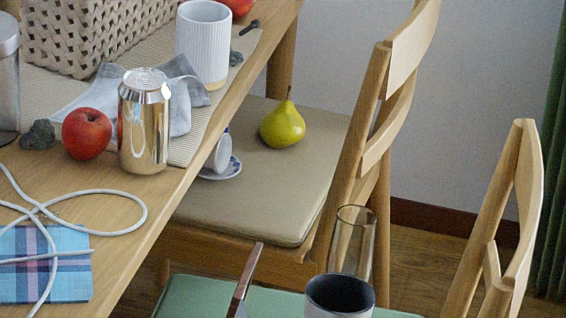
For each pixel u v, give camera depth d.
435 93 3.082
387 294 2.844
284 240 2.377
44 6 2.151
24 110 2.101
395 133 2.420
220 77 2.178
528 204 1.891
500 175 2.068
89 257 1.820
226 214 2.415
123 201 1.935
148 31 2.302
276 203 2.448
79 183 1.962
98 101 2.130
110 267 1.813
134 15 2.249
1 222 1.874
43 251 1.823
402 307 2.995
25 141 2.015
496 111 3.067
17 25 1.974
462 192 3.174
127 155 1.967
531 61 2.998
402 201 3.214
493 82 3.039
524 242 1.779
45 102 2.126
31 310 1.718
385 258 2.803
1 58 1.947
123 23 2.228
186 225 2.422
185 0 2.385
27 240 1.840
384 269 2.813
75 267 1.801
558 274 3.050
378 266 2.809
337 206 2.329
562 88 2.813
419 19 2.276
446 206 3.199
